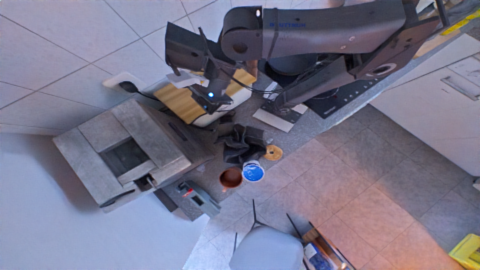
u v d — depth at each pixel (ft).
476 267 3.581
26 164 1.031
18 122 1.079
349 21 0.526
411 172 4.580
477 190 4.443
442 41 2.096
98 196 0.982
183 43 0.631
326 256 3.568
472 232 4.192
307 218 4.314
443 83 3.095
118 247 1.022
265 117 1.903
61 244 0.837
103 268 0.881
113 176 1.012
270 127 1.906
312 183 4.533
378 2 0.518
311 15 0.549
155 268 1.080
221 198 1.717
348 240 4.176
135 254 1.061
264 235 2.870
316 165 4.655
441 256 4.067
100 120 1.104
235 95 1.591
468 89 2.899
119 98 1.423
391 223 4.263
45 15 0.717
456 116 3.443
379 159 4.678
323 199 4.427
